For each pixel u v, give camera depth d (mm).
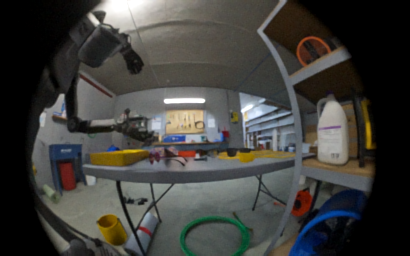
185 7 426
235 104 3373
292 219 584
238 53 1525
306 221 215
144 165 365
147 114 2992
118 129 405
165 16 552
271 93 3109
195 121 3181
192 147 2533
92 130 300
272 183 1644
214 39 1197
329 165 143
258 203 1096
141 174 281
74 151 903
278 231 291
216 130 3301
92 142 1817
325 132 166
